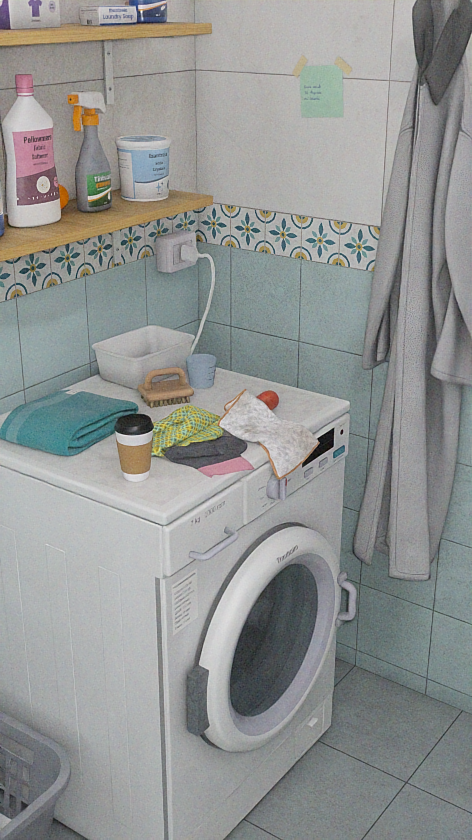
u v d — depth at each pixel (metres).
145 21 1.967
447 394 2.126
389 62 2.038
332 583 2.078
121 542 1.697
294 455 1.860
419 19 1.843
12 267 2.004
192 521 1.677
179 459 1.793
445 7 1.860
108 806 1.981
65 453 1.793
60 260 2.108
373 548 2.243
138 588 1.710
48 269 2.086
